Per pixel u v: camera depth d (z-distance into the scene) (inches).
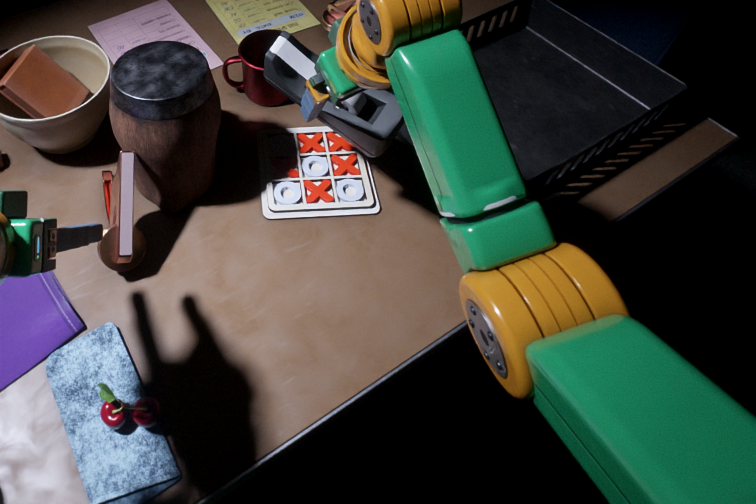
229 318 23.92
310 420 21.16
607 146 28.66
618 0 46.57
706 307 53.29
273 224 27.06
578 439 10.15
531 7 35.89
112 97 24.46
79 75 32.08
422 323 23.62
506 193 13.11
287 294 24.61
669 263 56.45
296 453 45.63
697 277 55.37
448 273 25.15
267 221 27.19
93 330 23.36
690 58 77.26
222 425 21.10
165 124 23.74
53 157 30.20
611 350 10.33
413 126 14.39
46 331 23.35
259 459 20.34
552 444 45.73
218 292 24.74
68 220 27.45
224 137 30.93
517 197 13.18
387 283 24.88
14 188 28.83
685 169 28.82
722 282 54.96
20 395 21.97
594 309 11.62
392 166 29.33
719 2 77.67
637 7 45.64
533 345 11.26
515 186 13.22
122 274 25.42
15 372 22.49
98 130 31.47
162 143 24.19
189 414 21.38
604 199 27.67
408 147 30.19
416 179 28.73
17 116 30.61
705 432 8.55
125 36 37.08
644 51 46.56
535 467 44.65
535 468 44.61
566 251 12.64
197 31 37.39
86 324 23.86
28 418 21.39
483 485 43.89
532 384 11.62
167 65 24.85
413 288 24.69
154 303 24.45
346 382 22.07
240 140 30.76
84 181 29.05
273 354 22.86
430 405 47.90
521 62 34.42
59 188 28.78
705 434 8.52
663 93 30.57
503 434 46.29
